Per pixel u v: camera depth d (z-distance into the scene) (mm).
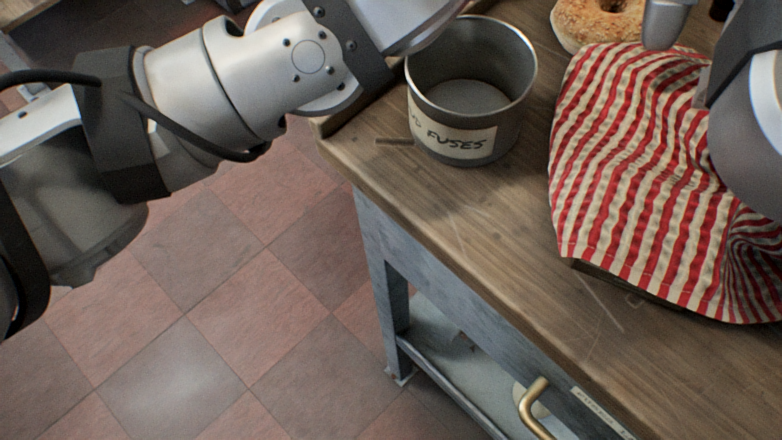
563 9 477
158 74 252
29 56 1657
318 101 264
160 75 252
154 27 1695
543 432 435
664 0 317
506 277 401
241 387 1219
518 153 447
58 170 250
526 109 465
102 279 1338
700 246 344
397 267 556
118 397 1216
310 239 1371
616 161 386
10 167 239
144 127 248
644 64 417
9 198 233
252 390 1216
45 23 1716
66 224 255
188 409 1202
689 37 496
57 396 1220
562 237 370
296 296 1308
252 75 248
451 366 912
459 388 897
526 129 457
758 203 168
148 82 252
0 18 1420
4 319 217
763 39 144
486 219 422
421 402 1196
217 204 1421
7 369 1248
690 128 380
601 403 388
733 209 348
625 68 418
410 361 1143
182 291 1320
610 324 384
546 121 460
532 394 447
